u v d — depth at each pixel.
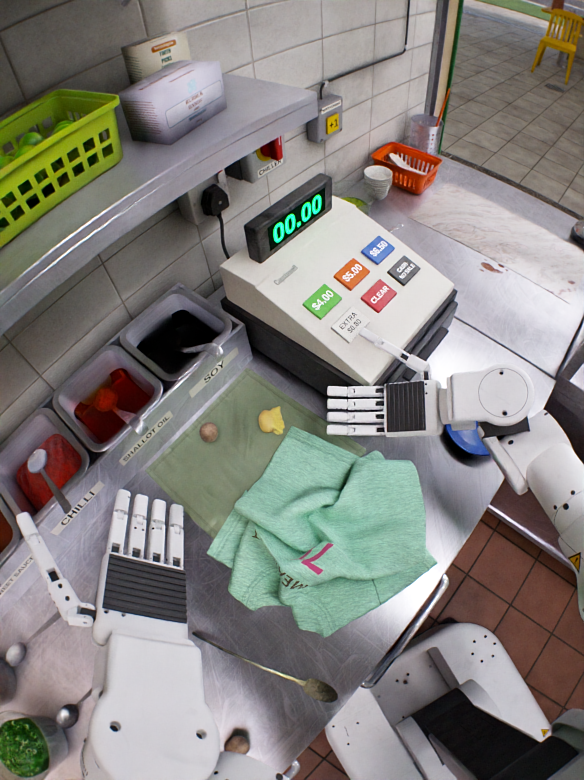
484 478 0.700
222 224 0.751
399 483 0.681
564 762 0.353
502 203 1.072
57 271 0.338
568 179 2.594
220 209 0.713
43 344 0.649
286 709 0.541
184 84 0.363
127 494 0.428
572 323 0.856
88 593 0.631
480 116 3.076
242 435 0.761
